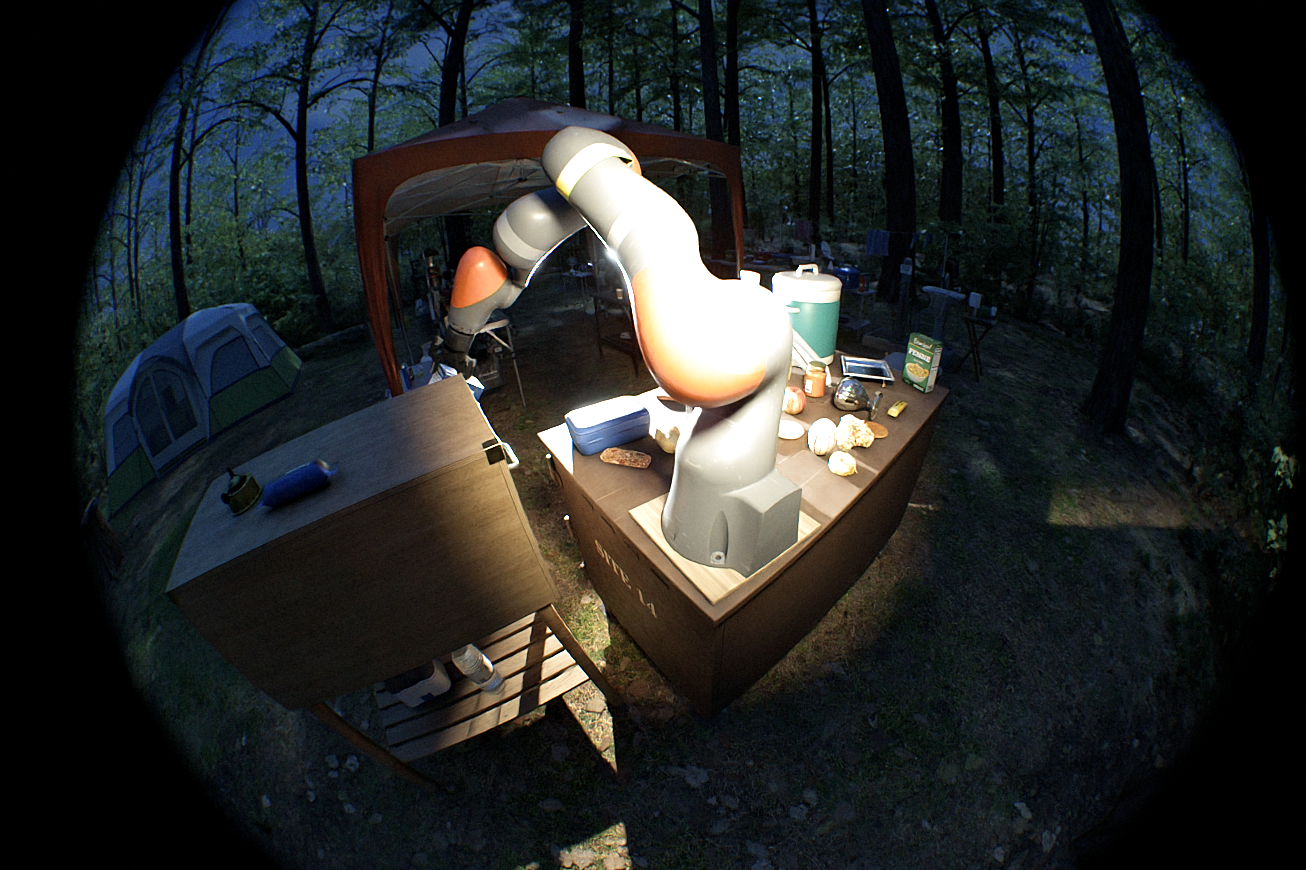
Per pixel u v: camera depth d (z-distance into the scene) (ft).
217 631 0.666
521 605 2.219
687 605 2.108
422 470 1.577
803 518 2.319
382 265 5.190
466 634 1.983
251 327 11.426
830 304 4.190
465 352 2.783
